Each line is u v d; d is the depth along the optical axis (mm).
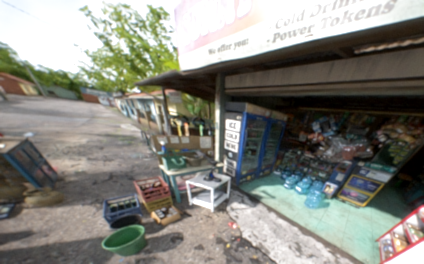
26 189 1711
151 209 1804
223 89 2141
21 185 1680
